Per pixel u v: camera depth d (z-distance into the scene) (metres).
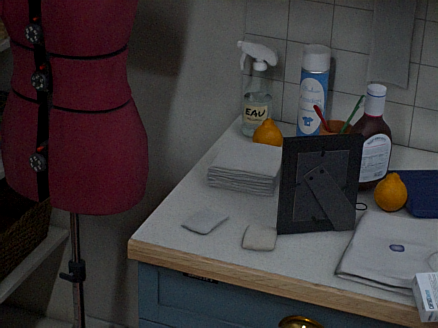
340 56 2.253
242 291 1.883
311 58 2.166
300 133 2.266
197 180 2.099
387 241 1.894
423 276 1.708
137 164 2.049
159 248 1.853
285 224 1.904
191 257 1.832
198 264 1.833
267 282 1.795
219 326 1.944
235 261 1.826
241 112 2.414
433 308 1.658
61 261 2.787
